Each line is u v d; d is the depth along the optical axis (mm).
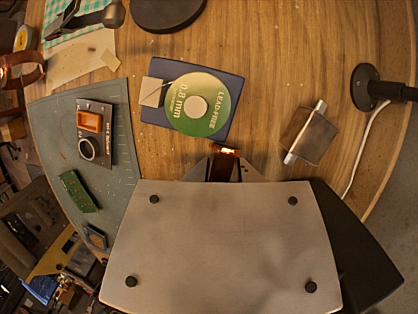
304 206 80
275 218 77
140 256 63
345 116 150
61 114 154
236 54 133
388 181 130
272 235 69
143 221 78
